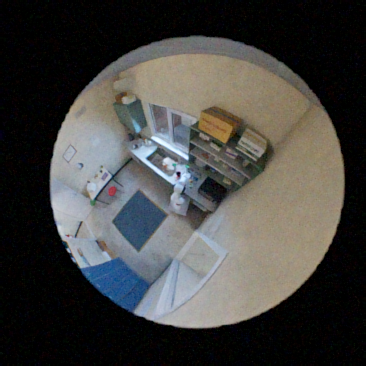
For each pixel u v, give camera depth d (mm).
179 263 1814
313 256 67
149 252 1971
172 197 1585
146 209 2454
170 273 1234
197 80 656
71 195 1160
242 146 775
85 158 1409
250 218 555
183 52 313
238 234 555
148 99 1180
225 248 565
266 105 534
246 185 1050
